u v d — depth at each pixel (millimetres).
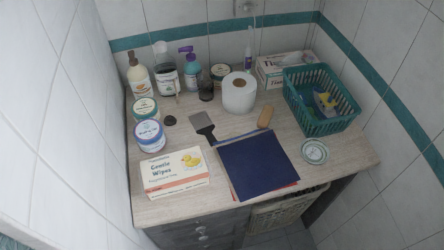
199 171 697
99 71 663
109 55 811
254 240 1443
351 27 774
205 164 711
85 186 428
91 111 546
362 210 916
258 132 832
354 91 845
